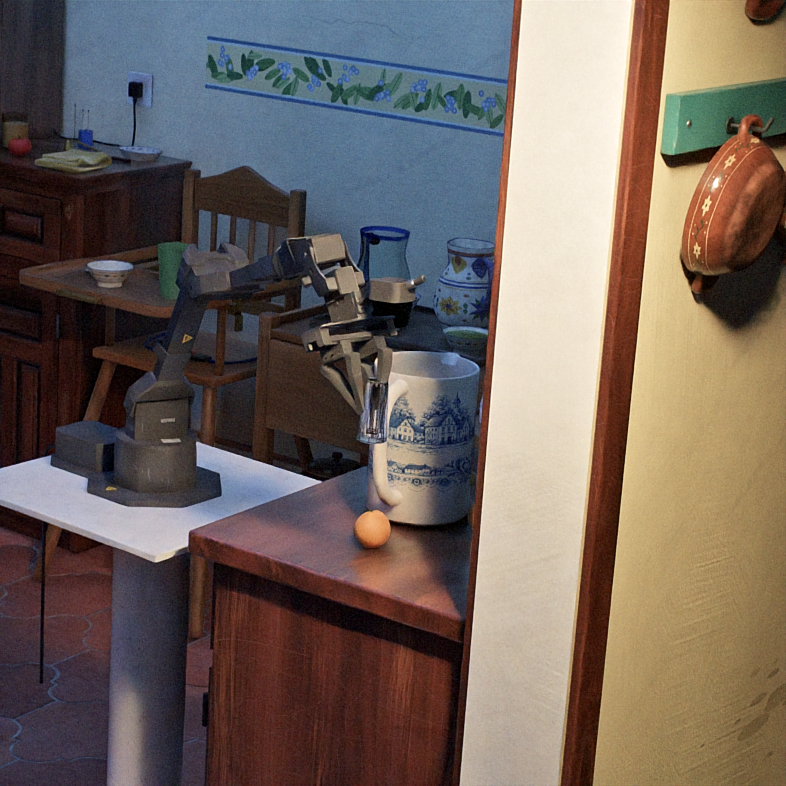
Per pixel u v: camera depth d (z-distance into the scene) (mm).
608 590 2481
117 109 5339
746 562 2863
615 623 2553
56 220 4979
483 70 4666
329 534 2847
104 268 4694
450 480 2884
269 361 4497
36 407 5152
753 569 2889
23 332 5128
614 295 2343
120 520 2977
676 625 2709
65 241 4980
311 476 4604
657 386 2512
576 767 2510
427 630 2615
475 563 2528
